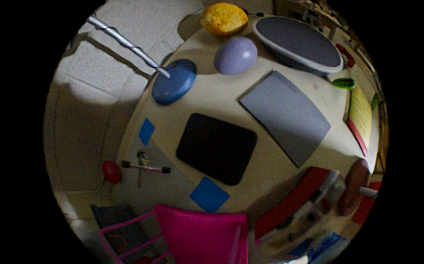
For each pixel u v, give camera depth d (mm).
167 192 171
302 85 127
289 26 102
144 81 244
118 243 78
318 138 107
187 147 159
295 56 97
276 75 141
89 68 82
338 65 66
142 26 124
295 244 79
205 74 187
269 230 71
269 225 79
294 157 117
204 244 115
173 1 109
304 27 90
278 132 130
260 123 142
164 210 148
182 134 166
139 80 229
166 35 197
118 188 245
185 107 187
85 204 130
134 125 239
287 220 62
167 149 186
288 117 128
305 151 112
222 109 164
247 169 138
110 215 123
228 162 136
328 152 99
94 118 158
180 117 187
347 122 84
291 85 131
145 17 107
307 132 115
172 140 185
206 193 148
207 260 104
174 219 139
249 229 117
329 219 66
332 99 103
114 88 177
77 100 88
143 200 191
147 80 251
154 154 194
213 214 132
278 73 140
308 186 80
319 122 109
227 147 140
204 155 148
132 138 234
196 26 234
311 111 116
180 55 229
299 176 112
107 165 189
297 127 121
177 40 233
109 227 51
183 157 159
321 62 80
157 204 166
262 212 119
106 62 117
